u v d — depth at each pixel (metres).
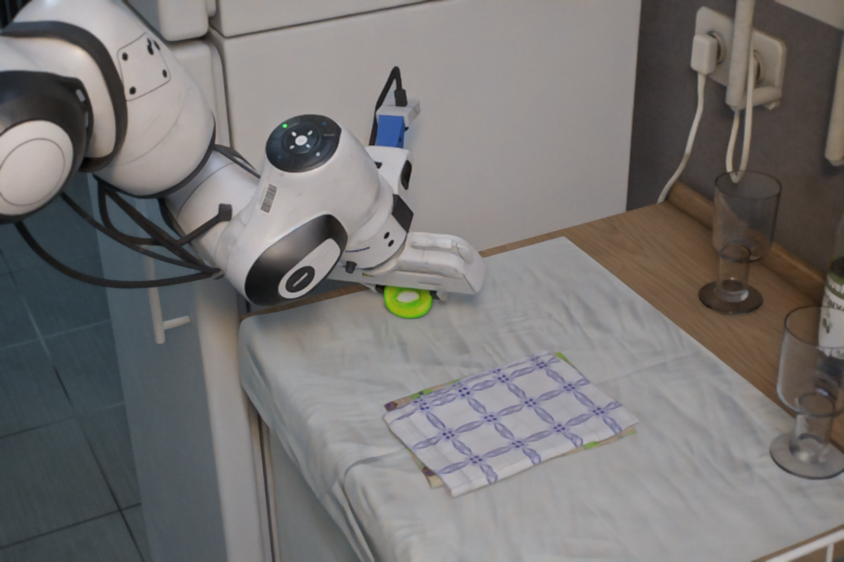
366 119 1.480
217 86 1.390
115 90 0.902
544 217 1.670
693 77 1.596
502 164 1.599
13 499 2.568
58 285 3.281
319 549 1.467
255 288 1.176
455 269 1.301
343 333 1.414
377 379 1.338
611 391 1.312
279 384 1.346
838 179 1.408
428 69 1.487
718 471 1.201
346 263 1.281
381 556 1.165
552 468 1.208
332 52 1.421
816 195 1.446
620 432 1.249
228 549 1.691
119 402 2.843
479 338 1.401
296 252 1.167
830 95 1.387
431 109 1.514
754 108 1.505
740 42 1.394
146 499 2.215
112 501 2.557
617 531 1.132
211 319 1.509
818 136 1.419
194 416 1.665
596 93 1.615
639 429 1.257
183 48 1.350
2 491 2.590
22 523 2.506
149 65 0.936
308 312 1.453
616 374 1.337
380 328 1.422
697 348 1.376
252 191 1.201
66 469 2.646
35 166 0.819
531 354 1.373
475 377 1.326
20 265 3.373
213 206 1.197
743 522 1.140
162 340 1.538
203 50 1.354
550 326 1.419
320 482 1.282
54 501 2.560
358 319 1.438
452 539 1.128
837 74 1.271
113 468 2.646
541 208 1.661
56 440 2.730
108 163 0.937
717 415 1.274
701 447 1.231
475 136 1.561
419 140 1.527
